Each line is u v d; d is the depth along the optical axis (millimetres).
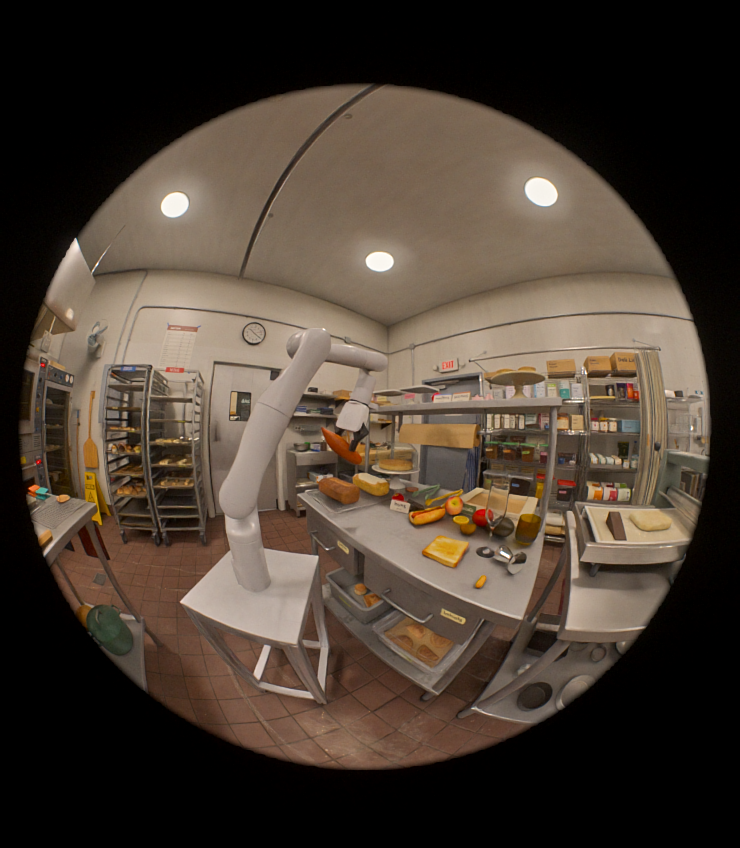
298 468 2731
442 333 2902
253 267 1862
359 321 3406
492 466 2166
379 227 1407
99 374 819
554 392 1358
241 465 367
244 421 2326
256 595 349
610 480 986
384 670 471
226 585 347
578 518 319
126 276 723
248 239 1340
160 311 1336
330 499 843
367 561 522
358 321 3392
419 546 503
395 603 381
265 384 2492
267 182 642
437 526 622
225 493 344
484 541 480
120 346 1010
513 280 1777
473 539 504
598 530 216
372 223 1352
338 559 651
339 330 3143
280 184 426
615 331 812
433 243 1553
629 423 684
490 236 1196
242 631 219
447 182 677
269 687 229
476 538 507
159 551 927
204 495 1834
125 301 878
